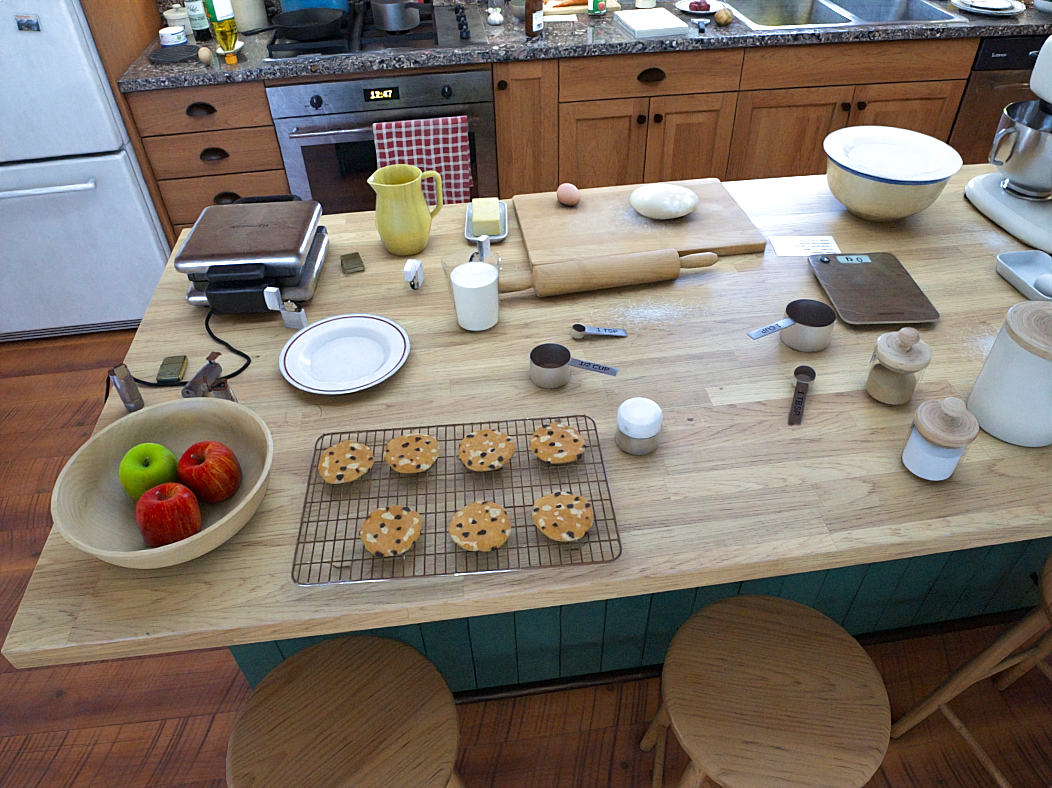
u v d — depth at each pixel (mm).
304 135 2498
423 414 1111
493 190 2787
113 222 2539
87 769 1616
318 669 1117
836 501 965
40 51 2157
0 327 2743
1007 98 2815
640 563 901
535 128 2679
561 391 1142
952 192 1610
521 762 1616
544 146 2722
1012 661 1493
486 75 2507
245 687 1760
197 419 1028
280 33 2463
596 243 1431
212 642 863
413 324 1284
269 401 1142
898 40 2622
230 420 1020
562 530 909
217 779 1598
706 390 1136
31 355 2776
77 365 2721
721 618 1166
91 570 910
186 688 1760
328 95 2481
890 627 1773
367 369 1187
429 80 2493
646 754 1621
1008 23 2623
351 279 1398
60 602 876
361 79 2470
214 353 1182
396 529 915
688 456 1033
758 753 1006
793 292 1329
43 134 2314
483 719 1691
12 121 2275
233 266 1255
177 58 2466
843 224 1511
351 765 1009
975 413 1060
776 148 2846
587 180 2835
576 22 2685
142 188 2547
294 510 977
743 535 928
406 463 996
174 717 1706
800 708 1052
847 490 978
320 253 1400
